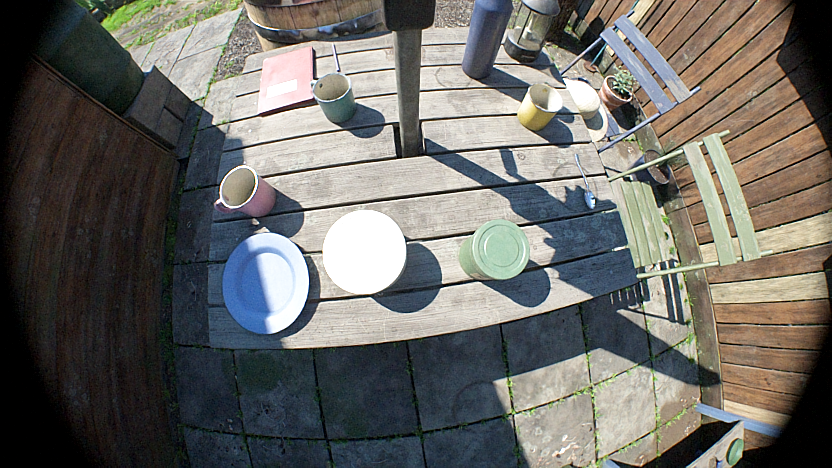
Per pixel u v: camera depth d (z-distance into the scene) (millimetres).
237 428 850
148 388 764
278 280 413
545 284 432
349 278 354
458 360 1019
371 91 555
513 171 501
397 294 423
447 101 552
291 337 388
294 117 528
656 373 976
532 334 1059
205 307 1027
